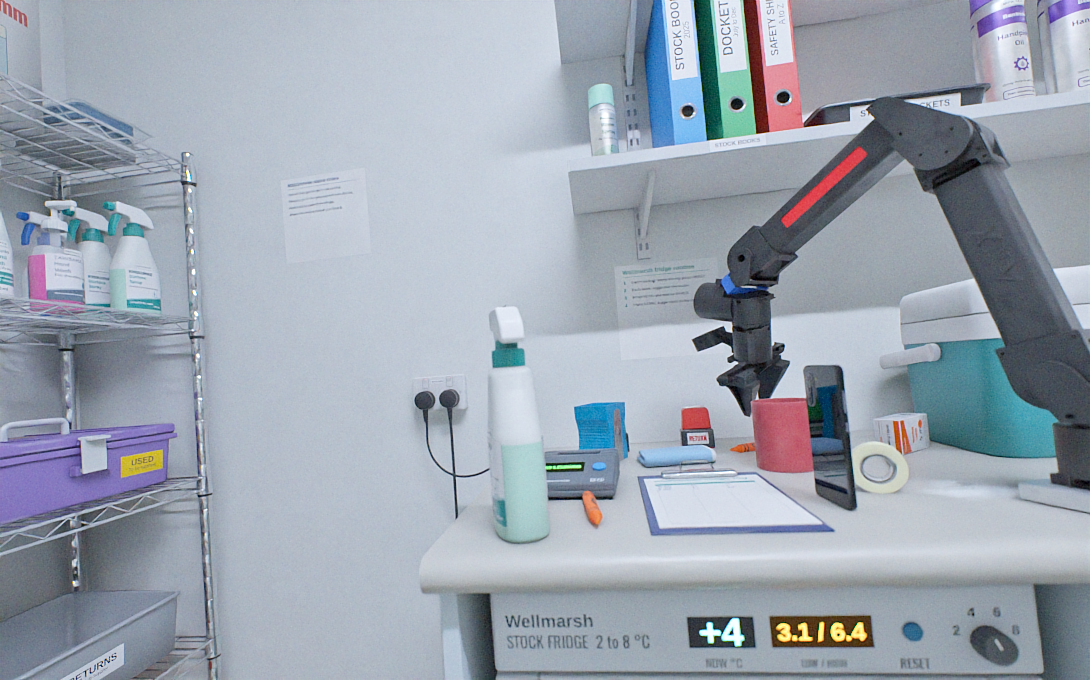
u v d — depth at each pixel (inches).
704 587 16.25
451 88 42.52
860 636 17.51
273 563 43.55
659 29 32.45
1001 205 18.95
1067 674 16.85
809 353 37.91
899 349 37.04
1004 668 16.88
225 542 44.25
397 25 43.37
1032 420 24.87
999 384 25.45
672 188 35.74
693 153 30.25
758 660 17.98
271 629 43.40
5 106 32.76
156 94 46.55
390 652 41.84
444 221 42.26
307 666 42.84
